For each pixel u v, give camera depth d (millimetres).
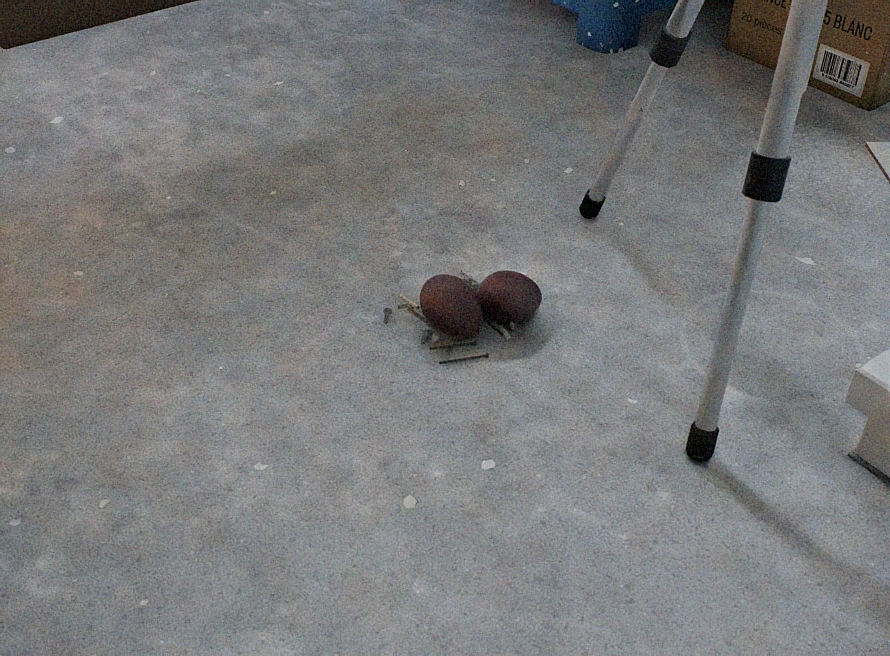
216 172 1405
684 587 887
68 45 1712
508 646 842
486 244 1276
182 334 1144
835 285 1213
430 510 952
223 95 1577
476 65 1656
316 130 1494
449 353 1120
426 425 1036
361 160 1430
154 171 1407
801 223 1312
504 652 838
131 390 1075
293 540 925
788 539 926
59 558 910
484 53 1690
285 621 860
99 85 1602
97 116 1526
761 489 972
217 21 1786
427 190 1371
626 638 848
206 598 878
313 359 1112
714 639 848
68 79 1617
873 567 903
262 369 1100
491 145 1462
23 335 1142
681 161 1428
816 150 1452
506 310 1120
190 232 1296
